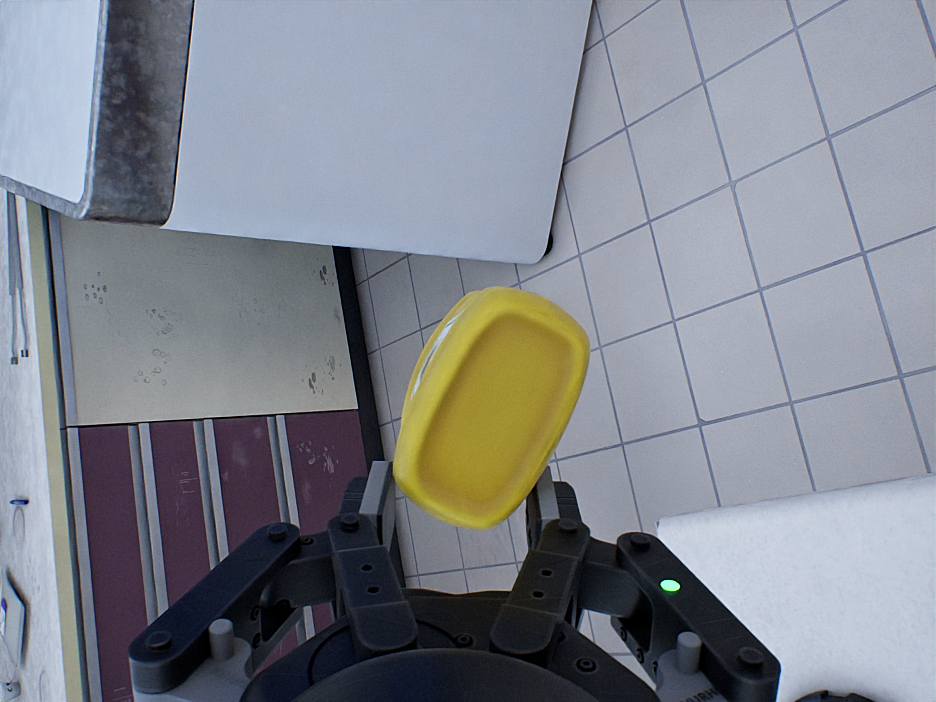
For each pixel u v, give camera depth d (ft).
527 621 0.558
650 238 5.487
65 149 4.130
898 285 4.347
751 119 4.961
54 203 4.266
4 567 6.184
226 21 4.113
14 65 4.817
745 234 4.990
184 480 6.134
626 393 5.624
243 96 4.263
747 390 4.972
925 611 1.528
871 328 4.446
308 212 4.674
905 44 4.326
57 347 5.857
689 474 5.263
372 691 0.414
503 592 0.643
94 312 6.046
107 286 6.163
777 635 1.738
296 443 6.833
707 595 0.633
